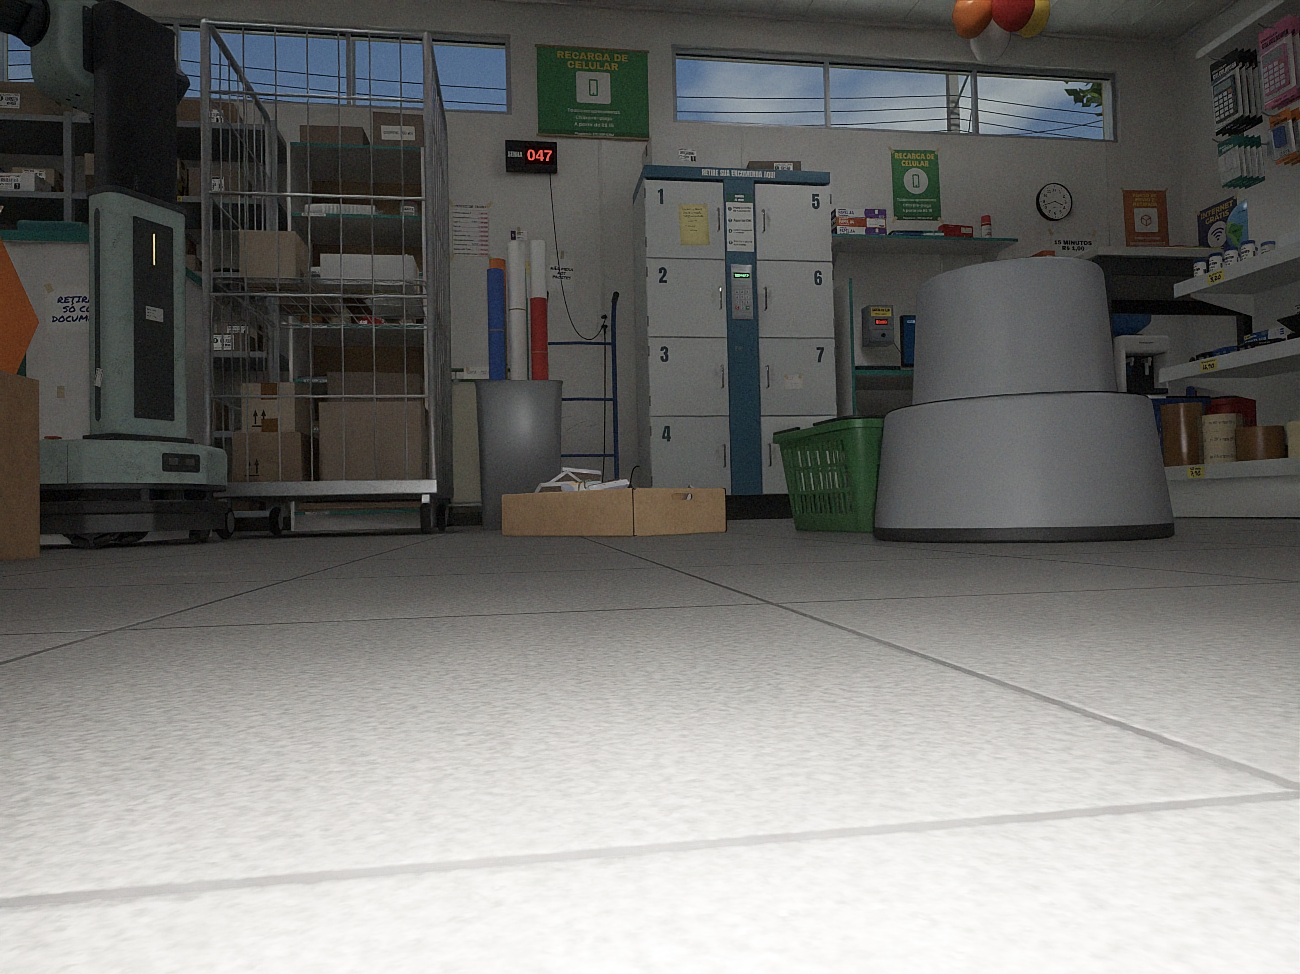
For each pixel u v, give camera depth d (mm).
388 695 264
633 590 597
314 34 4744
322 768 189
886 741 200
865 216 4884
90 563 1205
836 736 205
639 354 4716
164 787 178
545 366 3134
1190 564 715
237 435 2618
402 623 442
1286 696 235
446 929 114
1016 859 132
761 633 377
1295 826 142
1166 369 2541
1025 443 1170
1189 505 2406
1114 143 5405
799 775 176
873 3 4988
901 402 5136
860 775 175
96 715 246
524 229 4830
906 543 1234
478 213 4793
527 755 195
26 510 1450
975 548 1051
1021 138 5310
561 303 4848
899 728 211
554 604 518
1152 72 5462
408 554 1255
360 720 232
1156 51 5471
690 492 2001
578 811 158
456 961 106
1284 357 2234
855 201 5133
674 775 178
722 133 5022
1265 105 2402
